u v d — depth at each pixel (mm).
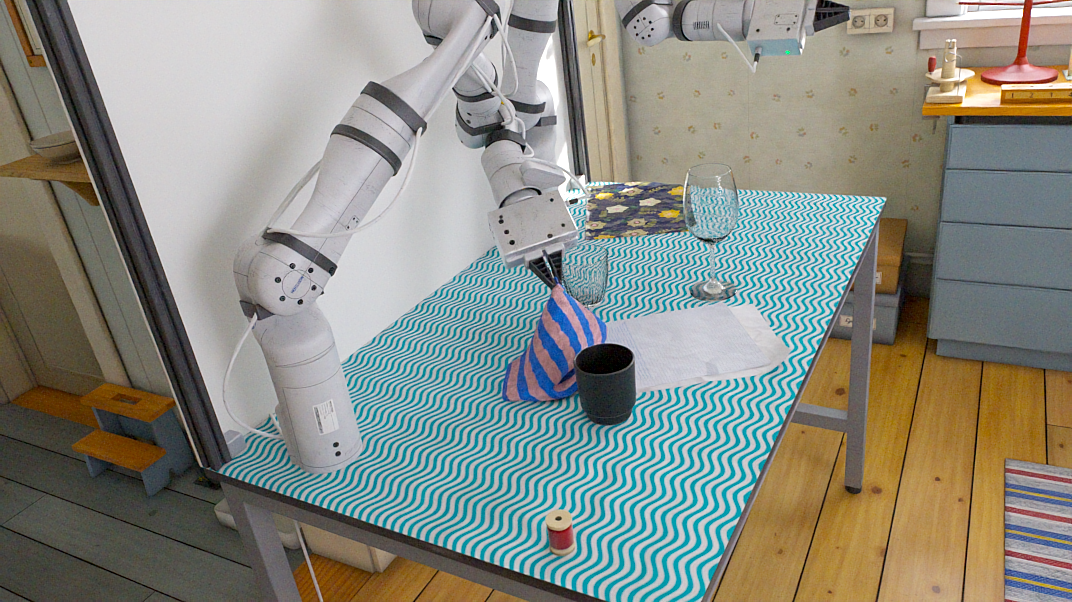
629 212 1850
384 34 1396
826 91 2744
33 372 3094
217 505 2254
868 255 1764
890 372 2502
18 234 2691
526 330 1417
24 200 2581
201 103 1101
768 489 2108
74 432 2800
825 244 1572
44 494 2497
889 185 2785
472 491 1049
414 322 1499
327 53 1288
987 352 2476
